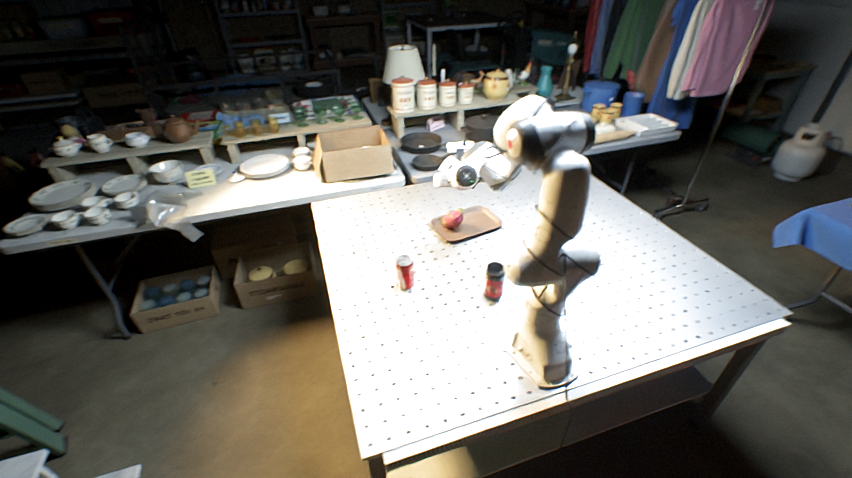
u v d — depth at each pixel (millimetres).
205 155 2282
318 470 1668
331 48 7170
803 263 2673
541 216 973
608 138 2471
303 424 1830
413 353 1248
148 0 6144
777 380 1970
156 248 2932
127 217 1896
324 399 1929
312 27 6384
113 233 1834
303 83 4486
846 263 1756
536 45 5062
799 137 3423
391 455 1002
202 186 2131
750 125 3830
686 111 3096
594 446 1728
